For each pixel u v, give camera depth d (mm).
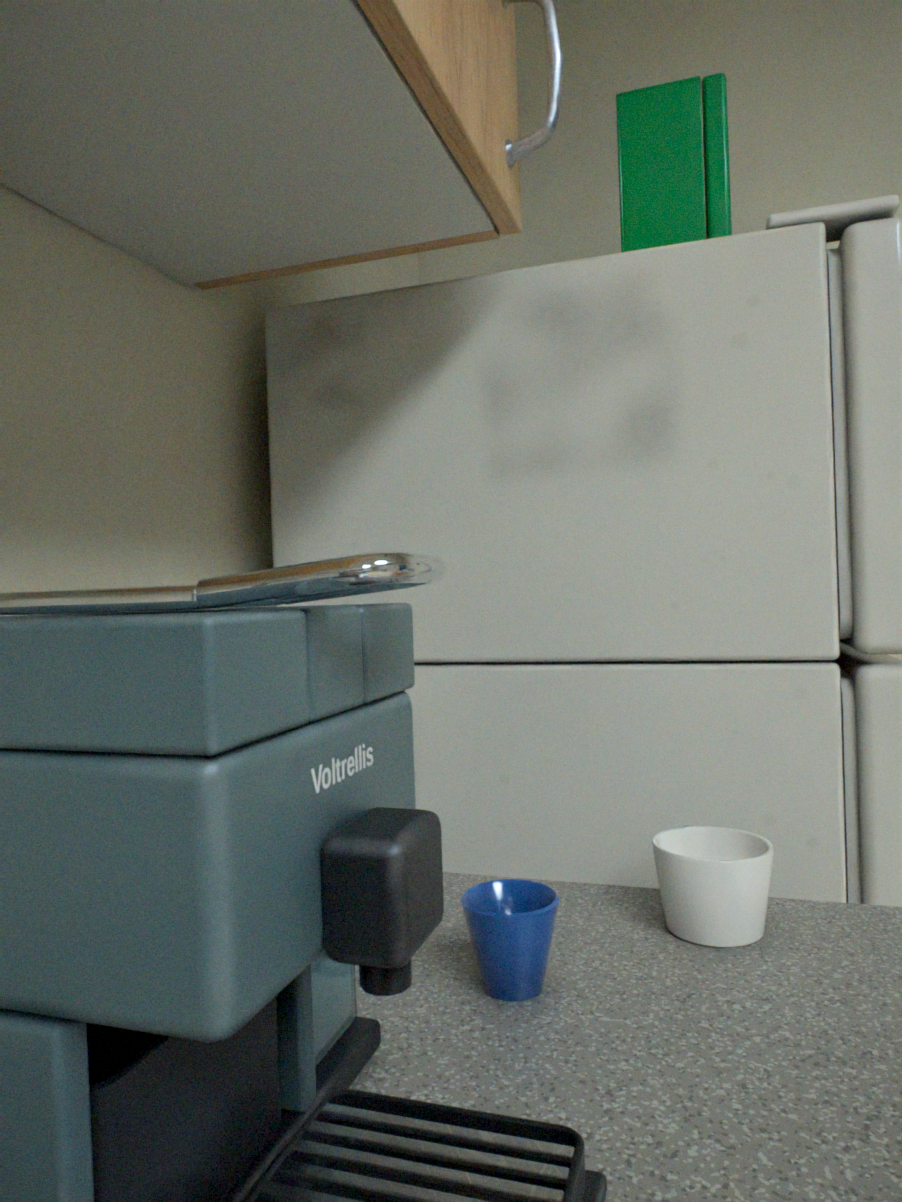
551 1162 325
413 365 796
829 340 686
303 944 251
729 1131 369
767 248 695
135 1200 261
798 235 687
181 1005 215
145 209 625
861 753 684
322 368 827
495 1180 296
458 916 626
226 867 215
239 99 491
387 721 320
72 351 647
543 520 759
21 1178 233
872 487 673
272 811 236
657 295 724
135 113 501
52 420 625
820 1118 375
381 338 806
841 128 1220
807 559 689
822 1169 343
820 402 684
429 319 790
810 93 1232
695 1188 335
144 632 216
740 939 555
